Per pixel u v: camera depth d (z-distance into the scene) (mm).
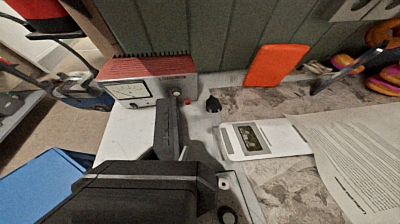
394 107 298
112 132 254
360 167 206
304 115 281
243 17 279
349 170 203
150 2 232
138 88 227
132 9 238
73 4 195
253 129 230
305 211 168
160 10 246
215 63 389
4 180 583
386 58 349
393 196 179
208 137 246
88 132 1093
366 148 228
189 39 308
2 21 1355
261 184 190
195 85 251
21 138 1054
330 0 273
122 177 93
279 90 343
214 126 248
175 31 285
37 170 613
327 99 318
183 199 75
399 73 286
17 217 495
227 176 162
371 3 263
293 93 334
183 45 319
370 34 341
